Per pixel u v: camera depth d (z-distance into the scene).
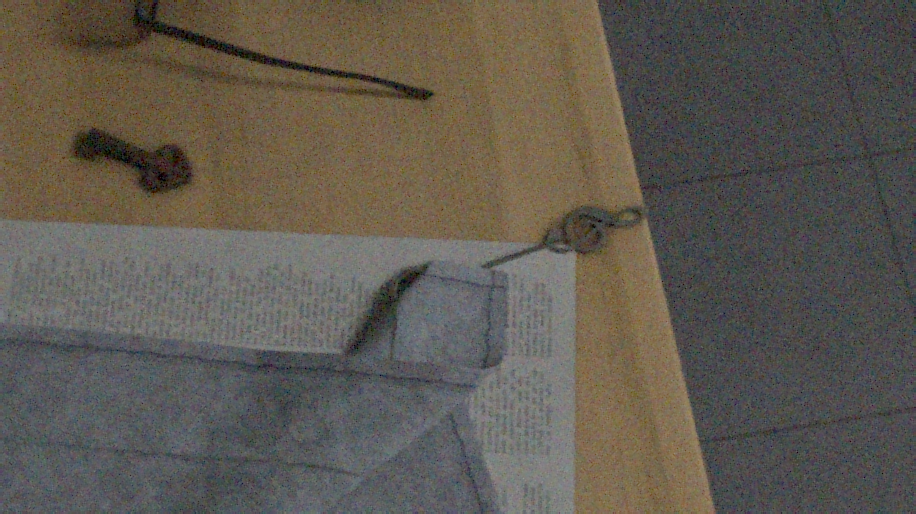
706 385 1.669
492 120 0.772
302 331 0.727
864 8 1.850
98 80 0.773
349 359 0.709
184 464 0.699
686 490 0.706
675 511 0.703
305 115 0.770
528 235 0.750
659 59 1.815
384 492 0.698
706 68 1.813
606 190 0.760
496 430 0.713
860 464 1.643
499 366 0.716
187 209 0.749
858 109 1.800
